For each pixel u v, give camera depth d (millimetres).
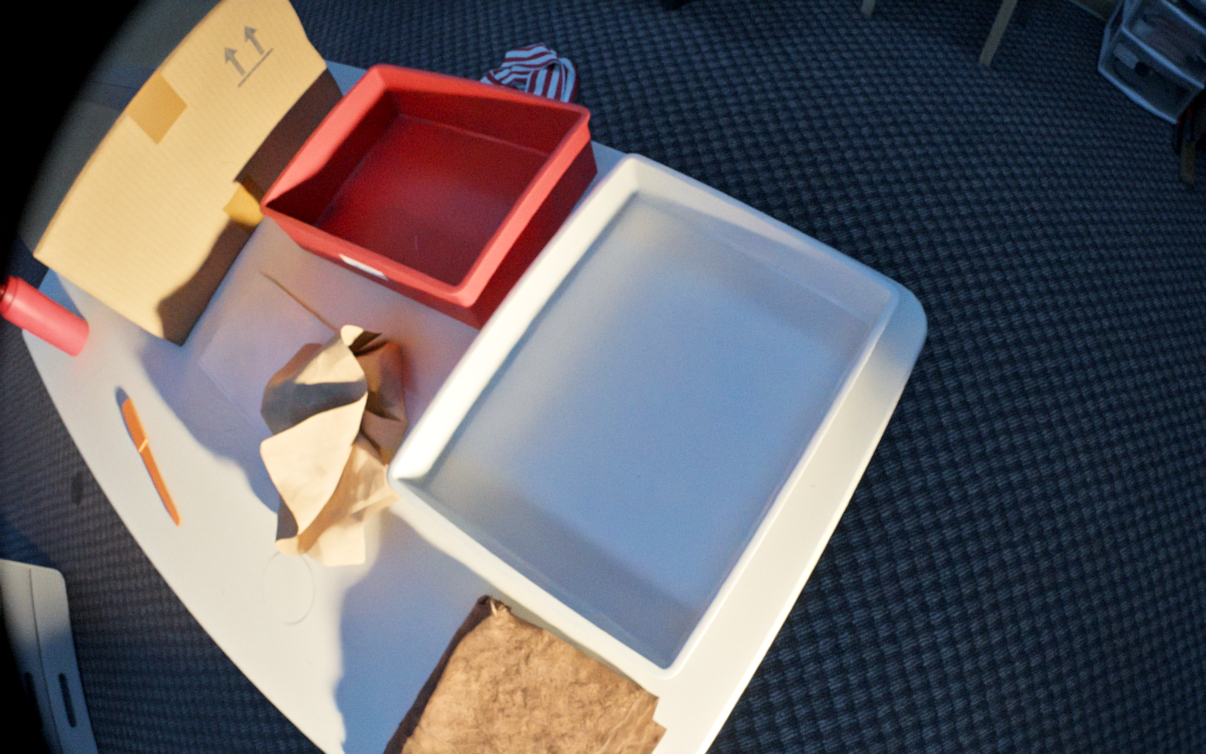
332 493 450
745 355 505
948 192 1399
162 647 1147
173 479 492
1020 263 1351
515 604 465
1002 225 1377
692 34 1543
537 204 482
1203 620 1131
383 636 458
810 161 1419
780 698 1135
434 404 441
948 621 1162
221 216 501
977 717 1112
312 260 545
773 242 492
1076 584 1169
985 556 1190
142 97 326
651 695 436
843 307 514
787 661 1152
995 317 1316
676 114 1461
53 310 467
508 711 430
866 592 1180
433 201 551
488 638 437
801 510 479
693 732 441
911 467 1237
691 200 503
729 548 469
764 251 513
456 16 1611
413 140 573
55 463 1274
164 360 526
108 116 319
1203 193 1431
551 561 469
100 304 553
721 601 406
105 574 1190
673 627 456
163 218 425
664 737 440
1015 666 1134
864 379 504
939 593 1176
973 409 1264
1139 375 1280
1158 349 1297
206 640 1156
